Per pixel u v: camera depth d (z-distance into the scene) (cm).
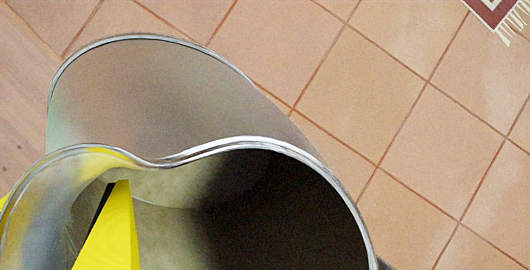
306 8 155.8
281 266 20.9
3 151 46.5
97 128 15.9
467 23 163.5
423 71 160.4
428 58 160.9
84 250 12.7
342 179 154.6
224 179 24.3
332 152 154.5
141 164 13.0
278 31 154.1
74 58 21.7
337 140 155.2
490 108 163.1
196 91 17.1
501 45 164.9
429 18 161.7
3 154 46.5
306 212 21.7
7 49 47.1
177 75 18.0
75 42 145.0
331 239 20.0
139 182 23.7
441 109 160.6
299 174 22.4
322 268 19.7
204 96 16.9
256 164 24.5
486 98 163.1
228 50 151.5
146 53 19.8
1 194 46.3
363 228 16.8
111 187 15.4
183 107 16.1
